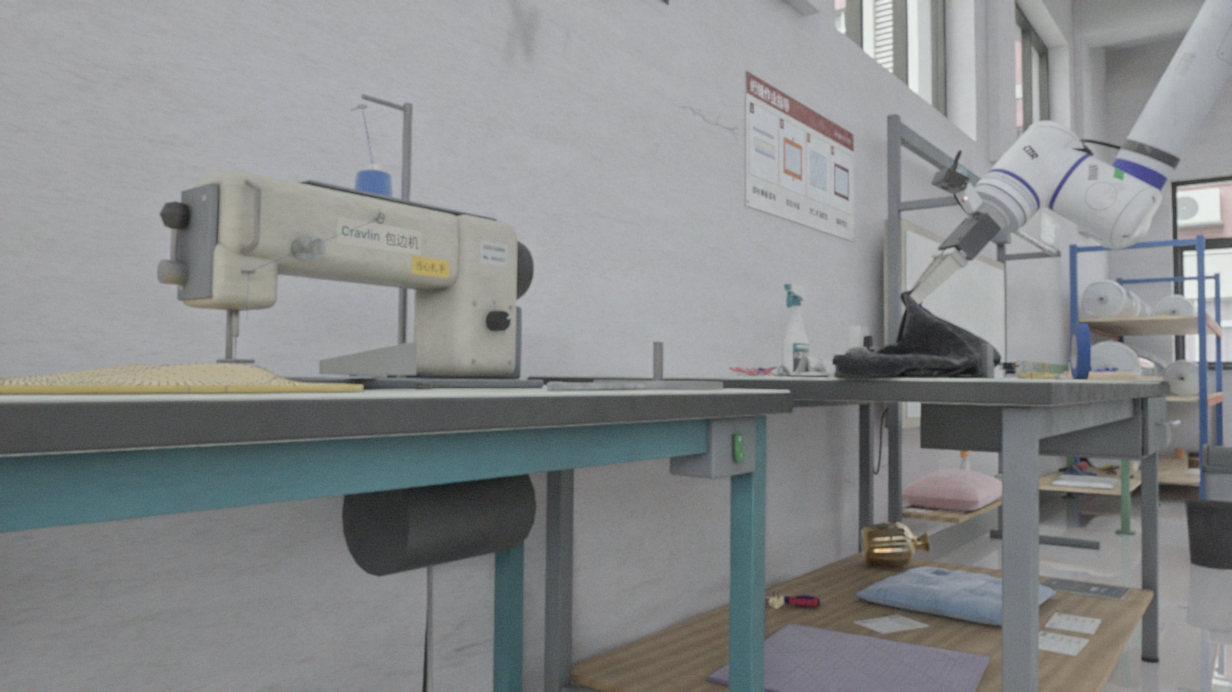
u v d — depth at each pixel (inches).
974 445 88.47
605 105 77.02
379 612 56.82
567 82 72.93
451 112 62.58
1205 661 93.74
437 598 60.76
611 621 76.43
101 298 43.57
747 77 97.65
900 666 67.51
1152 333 292.98
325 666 53.50
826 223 114.05
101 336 43.54
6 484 20.35
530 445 34.85
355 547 45.86
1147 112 53.58
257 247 34.86
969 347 49.35
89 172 43.19
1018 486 45.28
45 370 41.46
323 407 25.77
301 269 37.04
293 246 35.94
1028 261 209.03
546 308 70.37
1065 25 256.46
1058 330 237.10
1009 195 51.86
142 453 22.89
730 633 49.59
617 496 77.43
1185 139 52.62
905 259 123.72
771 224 101.89
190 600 46.89
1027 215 52.24
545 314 70.26
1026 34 243.53
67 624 41.97
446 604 61.40
